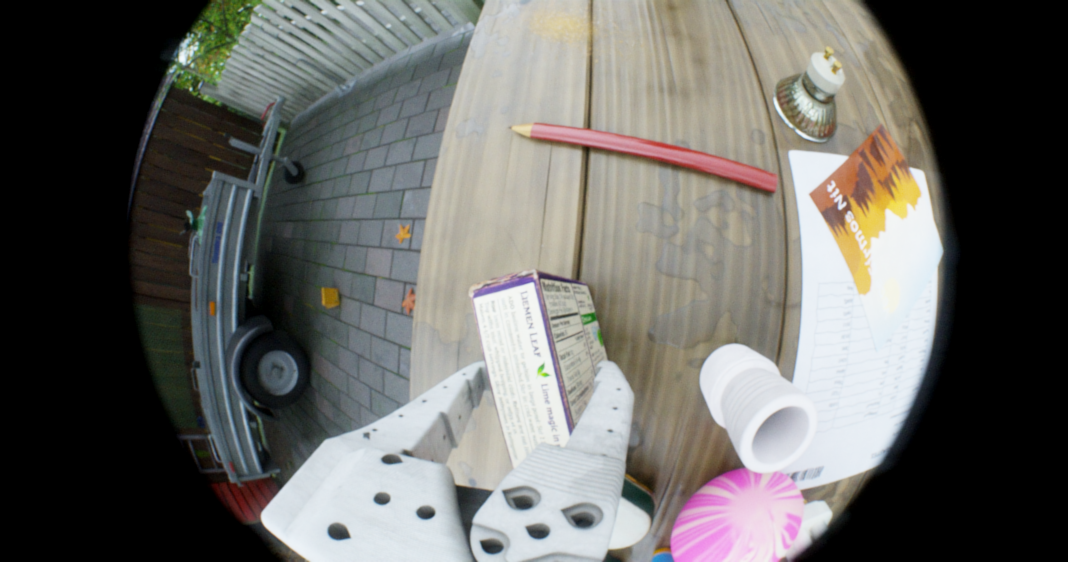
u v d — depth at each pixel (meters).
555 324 0.097
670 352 0.139
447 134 0.223
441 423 0.074
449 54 1.392
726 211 0.139
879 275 0.089
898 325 0.075
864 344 0.088
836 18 0.103
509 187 0.192
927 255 0.065
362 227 1.391
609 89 0.177
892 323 0.079
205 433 1.157
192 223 0.948
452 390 0.087
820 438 0.088
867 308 0.091
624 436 0.063
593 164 0.173
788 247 0.124
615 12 0.185
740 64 0.143
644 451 0.132
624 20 0.181
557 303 0.105
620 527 0.101
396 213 1.296
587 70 0.186
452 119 0.224
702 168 0.142
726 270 0.135
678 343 0.139
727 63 0.147
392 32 1.333
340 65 1.578
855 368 0.088
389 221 1.307
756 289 0.127
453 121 0.223
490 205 0.195
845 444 0.076
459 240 0.200
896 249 0.083
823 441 0.086
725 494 0.078
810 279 0.113
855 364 0.089
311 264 1.582
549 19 0.208
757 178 0.128
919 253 0.071
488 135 0.206
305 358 1.418
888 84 0.083
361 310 1.303
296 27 1.068
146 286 0.874
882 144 0.091
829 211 0.111
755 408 0.060
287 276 1.742
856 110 0.103
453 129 0.222
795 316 0.115
